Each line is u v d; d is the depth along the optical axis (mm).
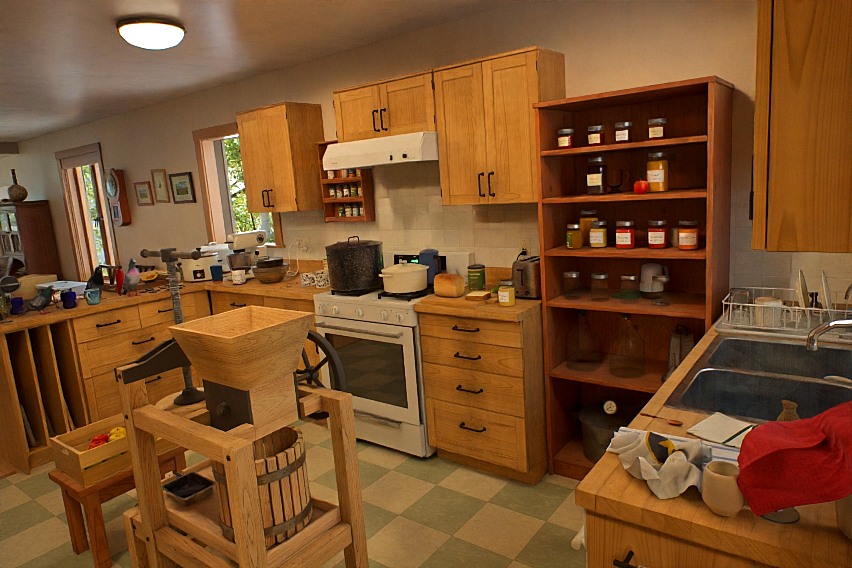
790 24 809
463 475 2980
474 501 2734
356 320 3257
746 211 2517
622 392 3015
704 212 2617
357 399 3336
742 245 2551
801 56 808
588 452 2833
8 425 3398
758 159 864
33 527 2794
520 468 2782
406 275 3080
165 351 1985
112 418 2690
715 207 2283
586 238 2775
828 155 810
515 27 3021
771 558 943
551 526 2498
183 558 1878
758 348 1977
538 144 2634
